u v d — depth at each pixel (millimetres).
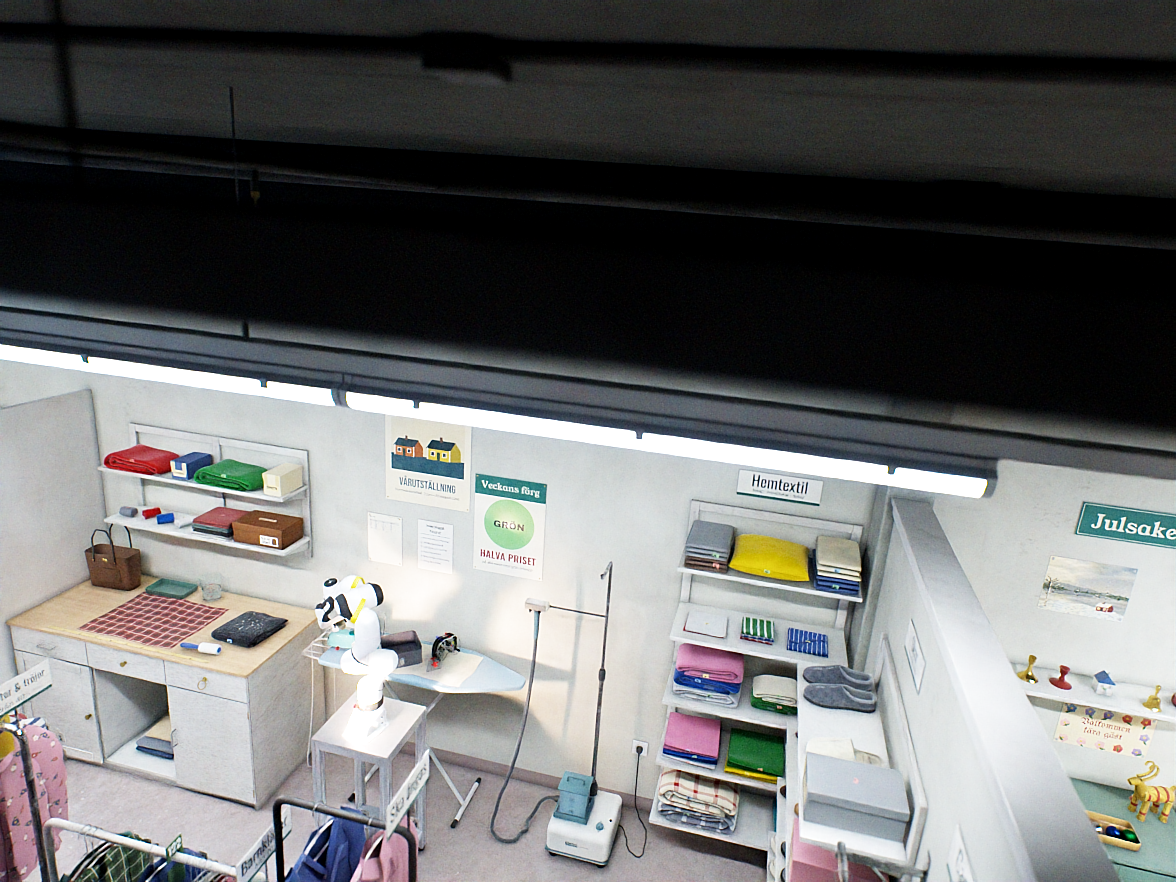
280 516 4336
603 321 297
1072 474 3363
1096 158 1877
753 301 282
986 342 267
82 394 4448
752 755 3809
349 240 313
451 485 4100
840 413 1655
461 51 1043
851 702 2901
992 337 267
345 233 313
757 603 3873
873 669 3288
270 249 323
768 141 2075
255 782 4097
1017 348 266
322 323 326
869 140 1869
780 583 3424
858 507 3624
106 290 348
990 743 1711
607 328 298
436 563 4254
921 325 271
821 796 2313
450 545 4202
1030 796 1557
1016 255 3189
